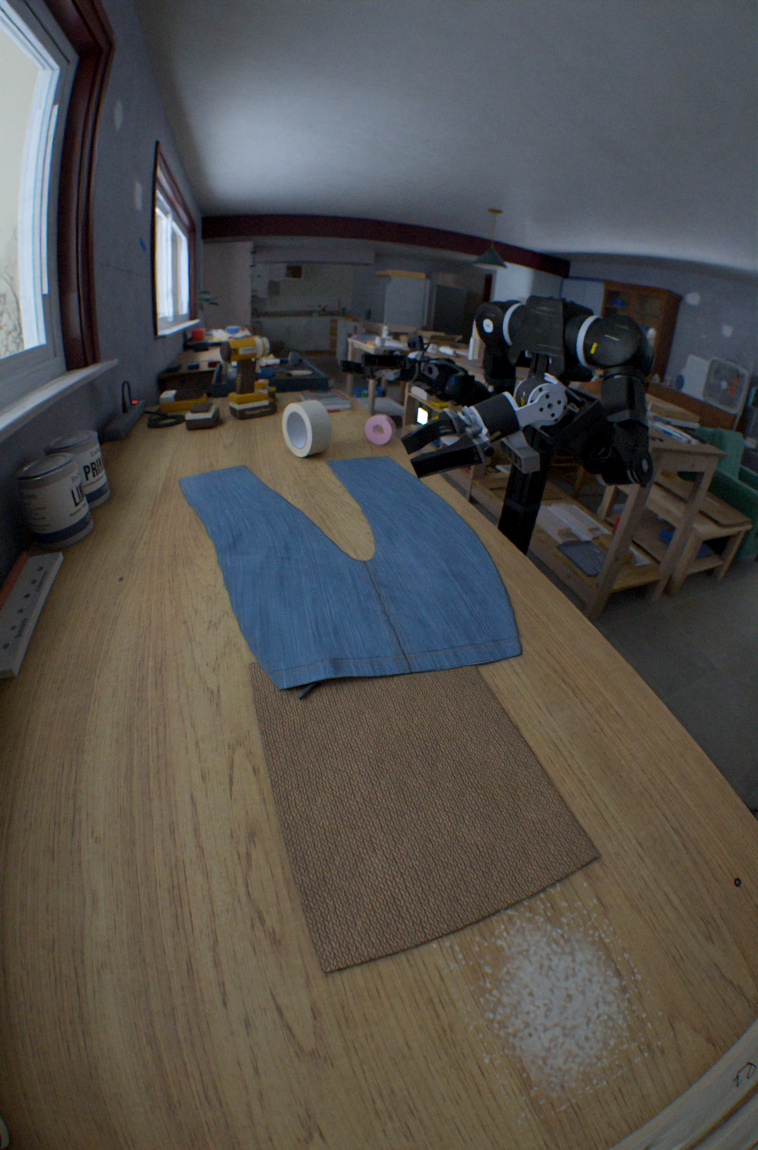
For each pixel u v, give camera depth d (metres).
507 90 1.032
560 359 0.673
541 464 0.851
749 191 1.086
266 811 0.283
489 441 0.483
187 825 0.262
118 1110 0.065
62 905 0.183
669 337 4.084
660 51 0.409
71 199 0.582
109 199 0.802
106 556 0.536
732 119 0.585
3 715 0.301
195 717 0.345
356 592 0.506
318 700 0.372
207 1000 0.158
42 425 0.644
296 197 3.262
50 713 0.318
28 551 0.584
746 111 0.481
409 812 0.288
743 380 3.189
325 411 0.825
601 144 1.335
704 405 3.651
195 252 3.234
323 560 0.557
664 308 3.822
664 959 0.174
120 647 0.402
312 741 0.336
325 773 0.312
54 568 0.488
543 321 0.674
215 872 0.236
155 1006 0.145
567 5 0.350
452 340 3.739
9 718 0.301
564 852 0.258
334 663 0.395
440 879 0.245
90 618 0.431
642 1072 0.100
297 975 0.184
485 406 0.511
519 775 0.316
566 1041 0.138
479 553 0.596
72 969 0.146
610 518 2.425
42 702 0.326
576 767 0.324
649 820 0.275
